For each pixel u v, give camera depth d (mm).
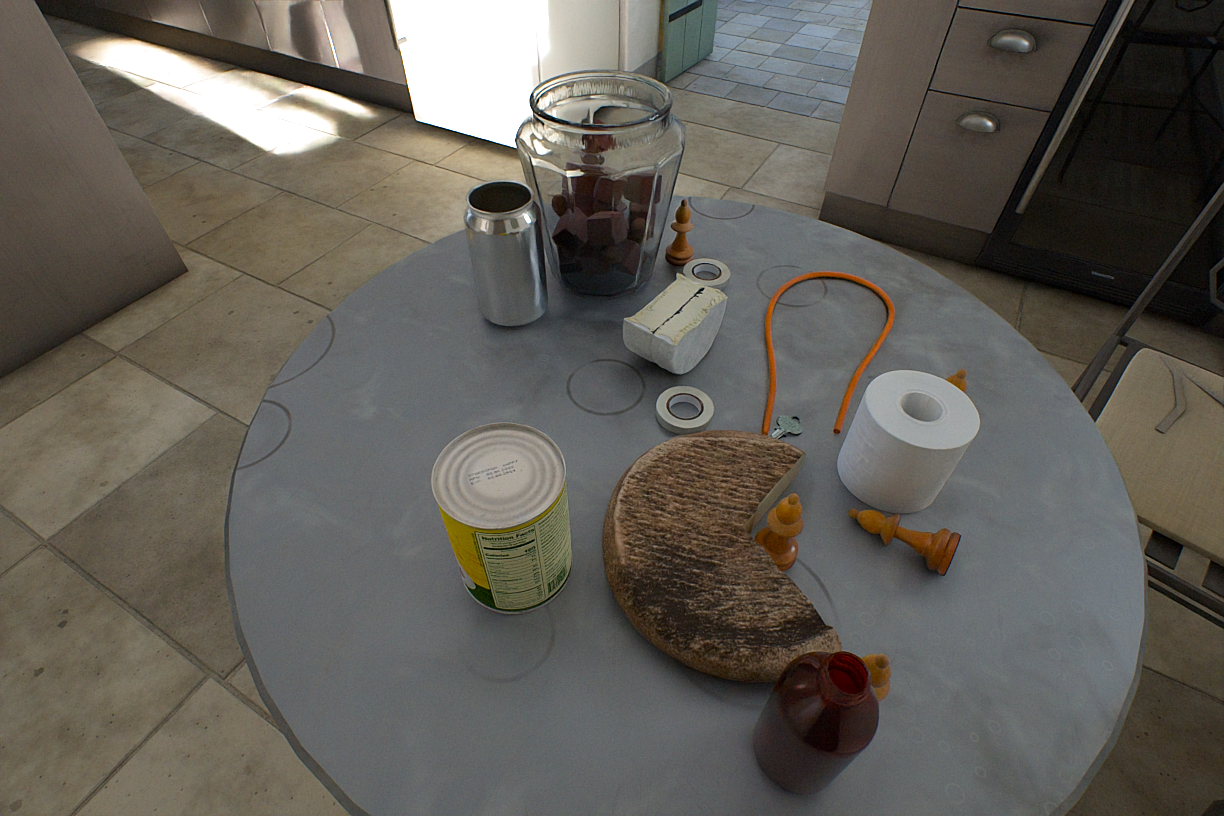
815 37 3385
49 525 1328
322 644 397
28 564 1266
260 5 2686
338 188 2293
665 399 529
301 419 526
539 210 545
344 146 2523
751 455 457
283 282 1912
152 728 1058
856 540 446
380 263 1971
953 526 454
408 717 368
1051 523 455
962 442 410
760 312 620
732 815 334
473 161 2433
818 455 499
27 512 1350
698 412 530
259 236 2079
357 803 338
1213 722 1057
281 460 497
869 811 335
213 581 1239
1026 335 1730
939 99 1658
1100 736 359
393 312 622
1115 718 366
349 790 343
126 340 1729
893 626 404
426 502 470
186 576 1246
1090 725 363
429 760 352
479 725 365
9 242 1541
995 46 1513
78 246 1669
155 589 1228
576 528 454
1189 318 1738
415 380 557
